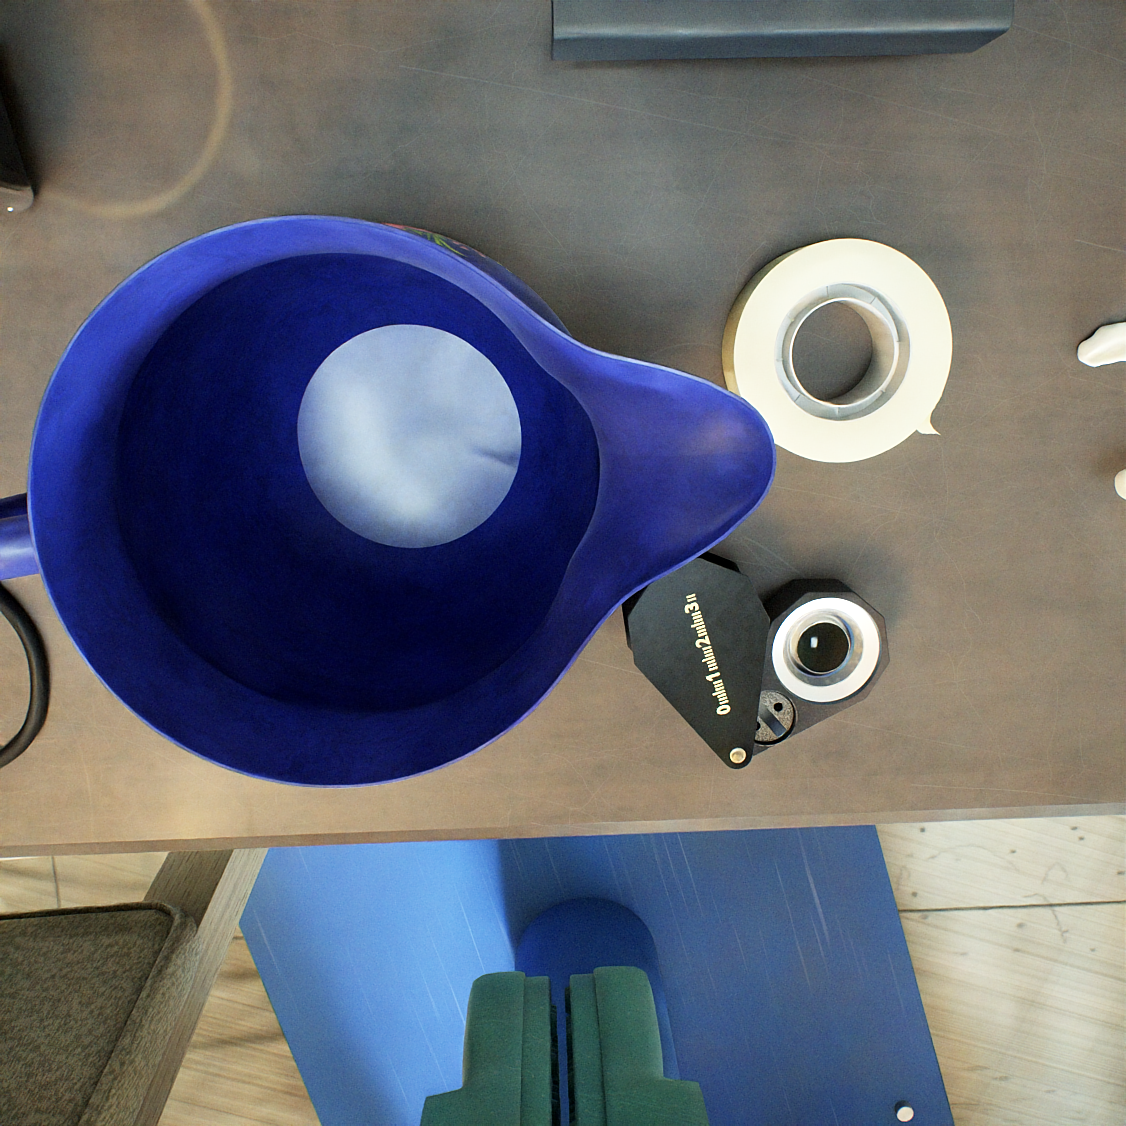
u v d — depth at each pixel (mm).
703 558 306
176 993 472
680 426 181
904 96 284
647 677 295
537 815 322
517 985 143
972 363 299
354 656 262
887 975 1167
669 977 1158
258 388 278
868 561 309
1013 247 293
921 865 1157
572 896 1135
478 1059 130
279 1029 1171
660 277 291
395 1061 1168
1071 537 310
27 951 476
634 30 239
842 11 239
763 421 173
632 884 1134
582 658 312
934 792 325
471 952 1144
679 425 181
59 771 314
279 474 289
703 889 1138
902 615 313
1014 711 320
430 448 295
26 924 497
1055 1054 1211
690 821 327
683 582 290
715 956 1155
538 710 315
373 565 295
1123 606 315
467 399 293
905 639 315
